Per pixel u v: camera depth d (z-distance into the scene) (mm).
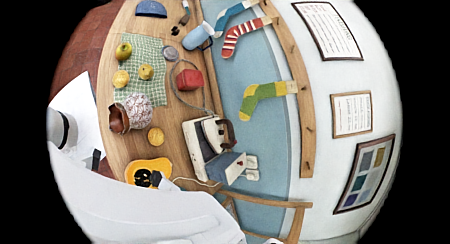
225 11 453
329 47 269
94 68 477
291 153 523
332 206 353
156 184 108
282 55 438
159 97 431
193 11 593
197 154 492
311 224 446
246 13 450
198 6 588
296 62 396
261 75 531
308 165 423
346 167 319
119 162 263
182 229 52
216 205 106
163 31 415
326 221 360
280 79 481
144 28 317
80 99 152
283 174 568
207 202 104
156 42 393
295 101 464
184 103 526
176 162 471
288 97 480
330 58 286
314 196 450
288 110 494
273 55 464
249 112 547
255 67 538
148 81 385
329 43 260
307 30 308
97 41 366
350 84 259
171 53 449
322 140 411
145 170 297
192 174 533
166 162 404
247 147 677
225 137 728
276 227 652
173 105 491
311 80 391
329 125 378
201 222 70
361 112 238
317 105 401
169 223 51
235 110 670
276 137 559
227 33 498
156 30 378
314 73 372
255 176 656
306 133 444
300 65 389
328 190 390
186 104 529
